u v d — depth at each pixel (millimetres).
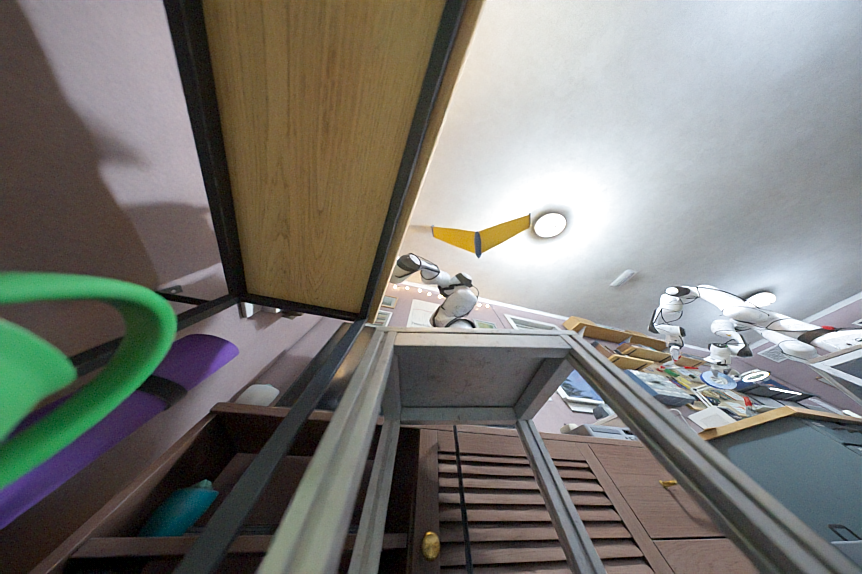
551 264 2268
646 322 2885
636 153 1655
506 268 2284
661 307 1437
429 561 307
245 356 706
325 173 313
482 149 1612
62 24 204
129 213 301
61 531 376
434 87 242
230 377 672
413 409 496
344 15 223
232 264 378
